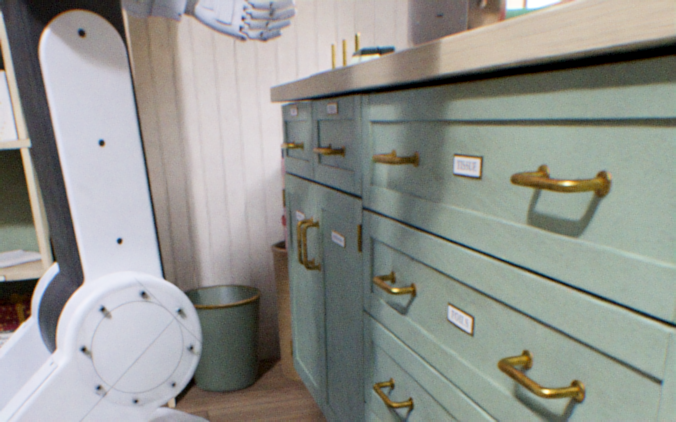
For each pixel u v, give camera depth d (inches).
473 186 30.77
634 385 21.63
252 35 44.28
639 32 18.01
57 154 26.12
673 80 18.25
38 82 25.09
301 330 74.58
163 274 29.74
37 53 24.76
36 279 86.50
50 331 29.27
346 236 52.36
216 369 84.21
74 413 27.71
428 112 34.07
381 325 46.03
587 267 22.90
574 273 23.67
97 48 25.28
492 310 30.42
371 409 50.93
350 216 49.83
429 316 37.79
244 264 91.17
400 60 34.46
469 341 33.14
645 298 20.32
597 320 22.72
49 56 24.58
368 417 51.59
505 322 29.38
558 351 25.64
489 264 29.69
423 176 36.25
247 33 44.32
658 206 19.66
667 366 19.76
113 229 27.60
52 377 26.83
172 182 85.71
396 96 38.05
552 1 60.59
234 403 82.15
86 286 27.72
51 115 25.57
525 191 26.55
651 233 20.07
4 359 32.05
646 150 19.86
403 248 39.86
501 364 27.17
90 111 25.82
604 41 19.39
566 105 22.96
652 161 19.68
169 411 44.57
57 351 27.77
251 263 91.37
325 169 55.24
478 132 29.70
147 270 28.83
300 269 71.11
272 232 90.31
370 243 46.09
